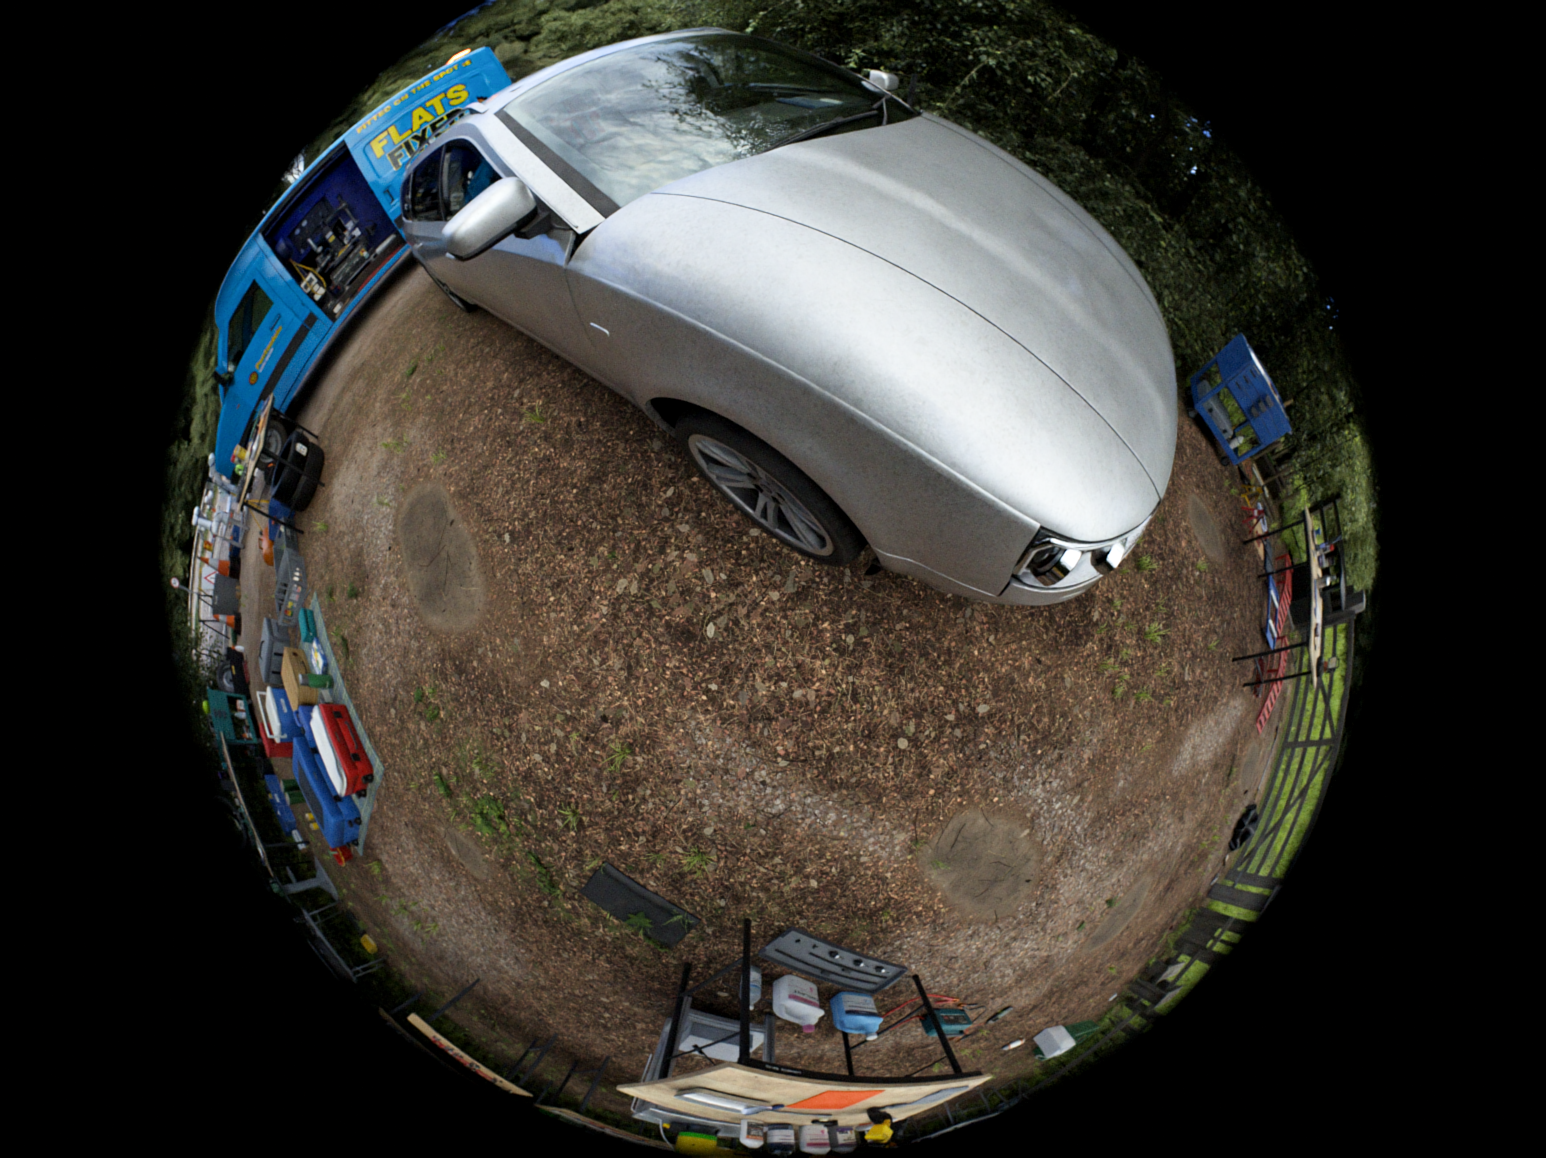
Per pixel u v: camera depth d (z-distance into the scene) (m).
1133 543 0.610
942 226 0.490
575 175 0.471
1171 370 0.582
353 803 0.918
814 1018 0.638
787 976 0.874
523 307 0.853
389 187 1.001
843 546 0.896
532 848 1.036
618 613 1.303
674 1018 0.545
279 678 1.011
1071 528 0.493
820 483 0.667
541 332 0.979
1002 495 0.496
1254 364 0.750
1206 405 1.408
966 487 0.509
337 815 0.714
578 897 0.982
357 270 1.548
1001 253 0.494
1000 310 0.475
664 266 0.510
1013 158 0.648
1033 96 0.949
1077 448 0.472
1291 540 1.205
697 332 0.547
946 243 0.485
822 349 0.494
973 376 0.470
